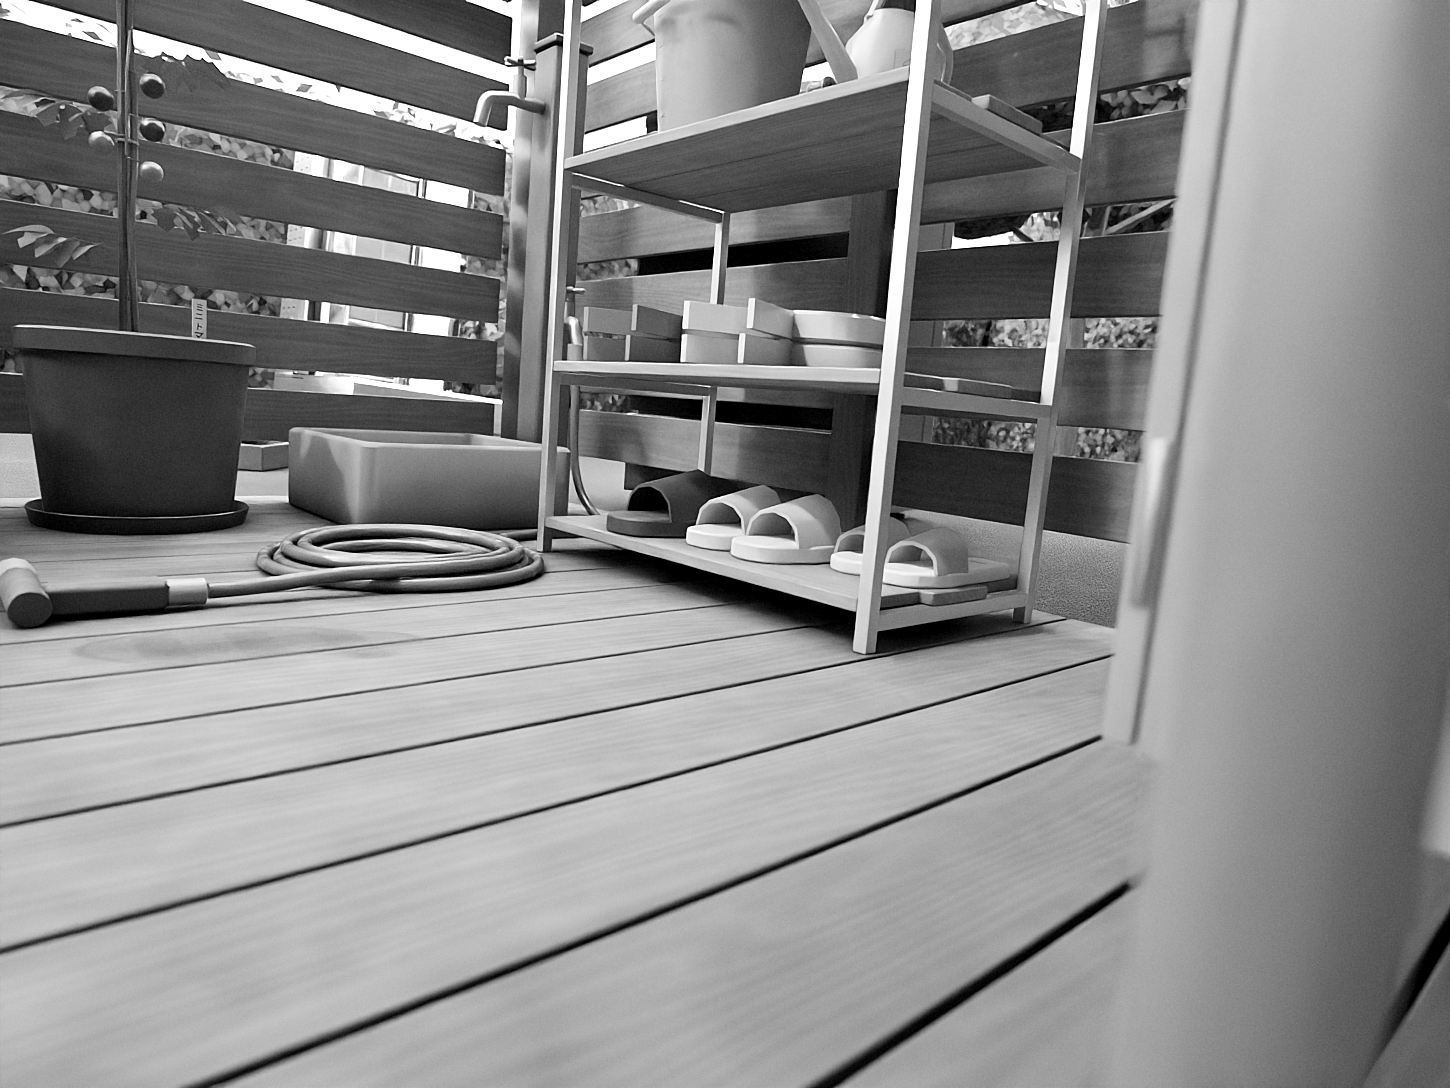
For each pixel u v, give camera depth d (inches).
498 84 74.37
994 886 18.22
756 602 43.81
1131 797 23.27
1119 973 15.50
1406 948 3.83
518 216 76.18
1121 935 16.71
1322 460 3.54
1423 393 3.38
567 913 16.16
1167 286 11.11
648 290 68.96
